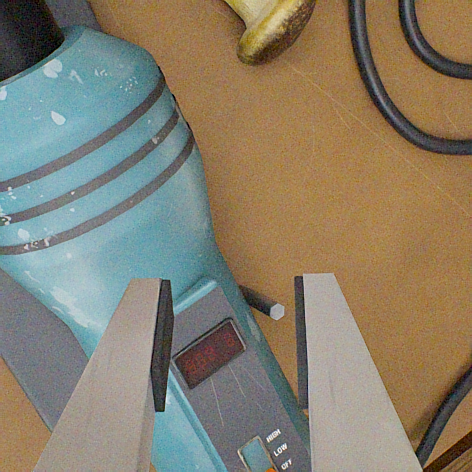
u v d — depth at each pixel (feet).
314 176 1.545
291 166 1.526
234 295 1.223
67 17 1.326
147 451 0.736
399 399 1.691
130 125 1.071
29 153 1.043
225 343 1.173
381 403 0.721
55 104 1.050
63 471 0.681
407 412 1.703
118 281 1.117
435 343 1.700
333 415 0.714
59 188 1.059
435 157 1.629
